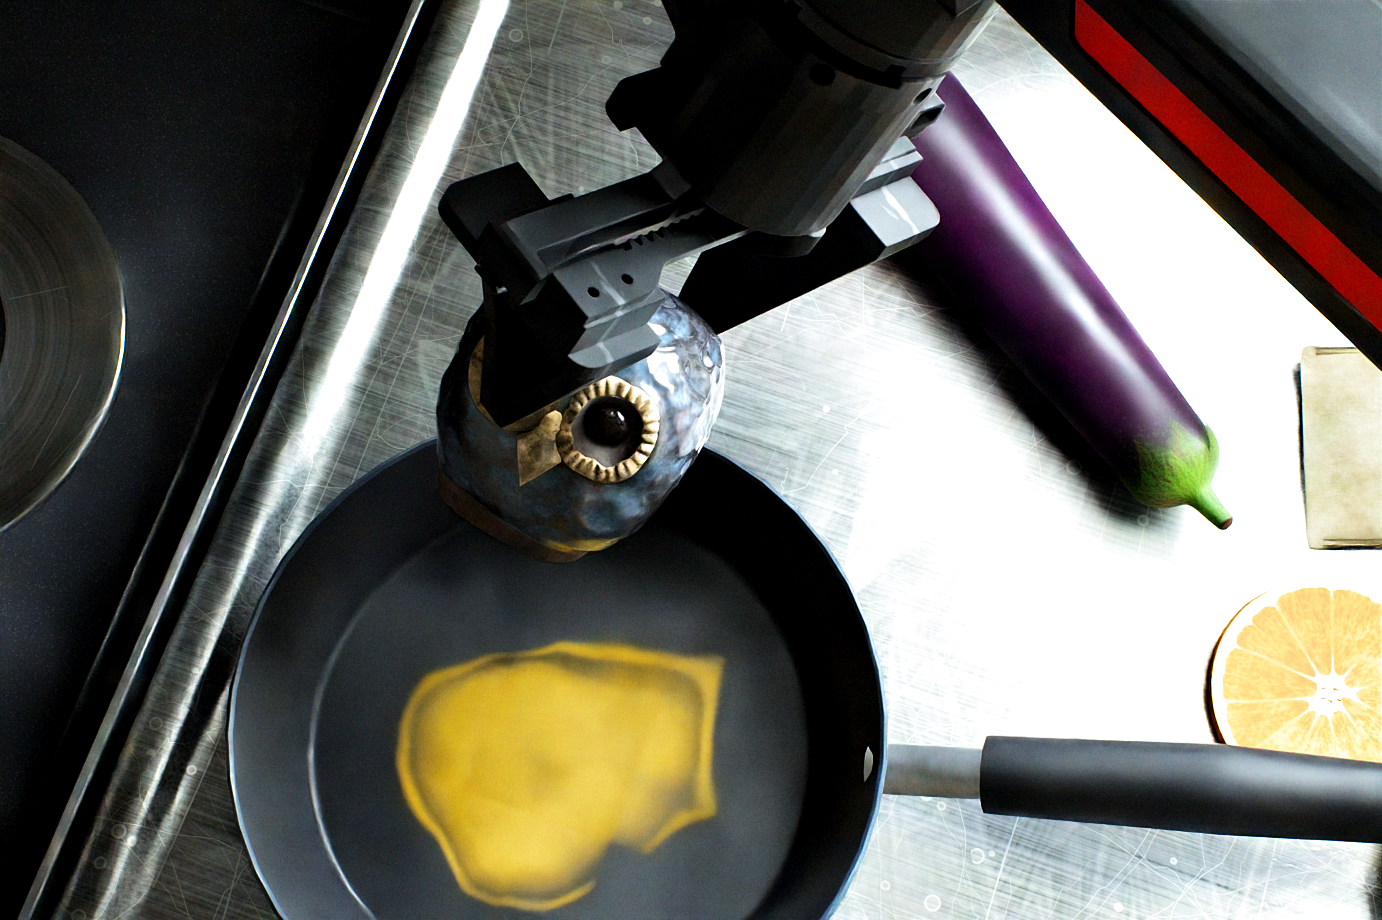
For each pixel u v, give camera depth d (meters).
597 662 0.785
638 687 0.783
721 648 0.787
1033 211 0.795
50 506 0.846
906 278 0.829
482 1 0.851
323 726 0.778
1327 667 0.784
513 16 0.856
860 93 0.579
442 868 0.766
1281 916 0.768
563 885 0.765
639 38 0.854
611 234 0.606
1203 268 0.831
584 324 0.583
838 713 0.765
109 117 0.889
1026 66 0.852
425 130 0.836
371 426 0.812
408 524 0.784
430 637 0.787
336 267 0.822
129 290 0.869
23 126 0.887
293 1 0.903
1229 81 0.432
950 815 0.776
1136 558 0.801
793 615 0.781
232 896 0.767
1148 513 0.805
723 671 0.785
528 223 0.581
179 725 0.777
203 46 0.897
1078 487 0.808
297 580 0.759
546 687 0.782
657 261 0.604
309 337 0.814
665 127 0.613
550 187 0.837
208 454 0.883
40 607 0.836
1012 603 0.796
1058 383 0.784
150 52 0.896
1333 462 0.804
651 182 0.610
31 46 0.897
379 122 0.849
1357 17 0.431
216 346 0.864
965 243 0.792
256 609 0.748
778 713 0.781
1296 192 0.432
